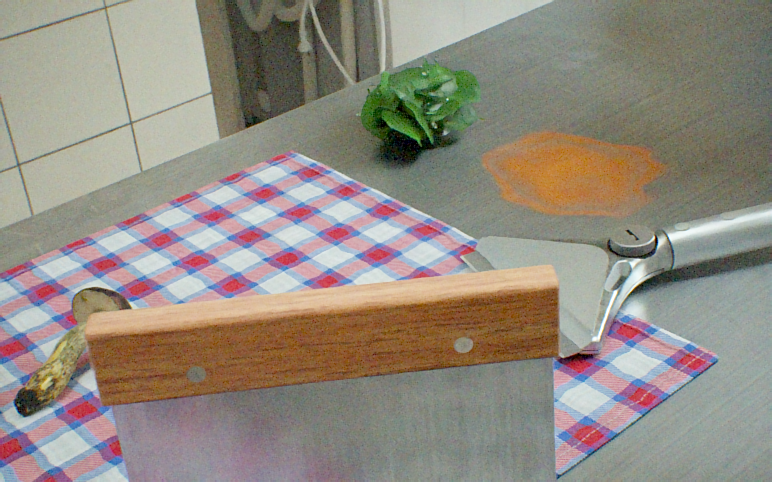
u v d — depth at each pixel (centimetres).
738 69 80.3
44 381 53.9
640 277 58.2
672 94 77.9
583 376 53.2
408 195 69.0
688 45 84.5
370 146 74.9
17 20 183.6
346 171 72.2
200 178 72.9
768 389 51.8
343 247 64.3
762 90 77.2
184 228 67.4
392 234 65.0
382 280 61.1
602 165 70.3
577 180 69.0
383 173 71.6
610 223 64.6
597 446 49.2
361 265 62.4
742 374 52.8
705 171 68.7
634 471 48.0
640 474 47.9
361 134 76.5
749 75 79.3
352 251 63.8
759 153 70.0
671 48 84.3
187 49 204.9
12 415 54.1
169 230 67.3
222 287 61.8
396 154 73.7
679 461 48.4
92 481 49.8
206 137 213.7
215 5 205.4
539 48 86.3
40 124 191.8
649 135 73.2
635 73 81.2
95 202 71.2
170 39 202.0
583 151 72.0
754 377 52.6
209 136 214.1
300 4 215.4
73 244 66.8
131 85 200.1
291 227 66.5
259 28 229.3
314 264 63.0
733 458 48.3
